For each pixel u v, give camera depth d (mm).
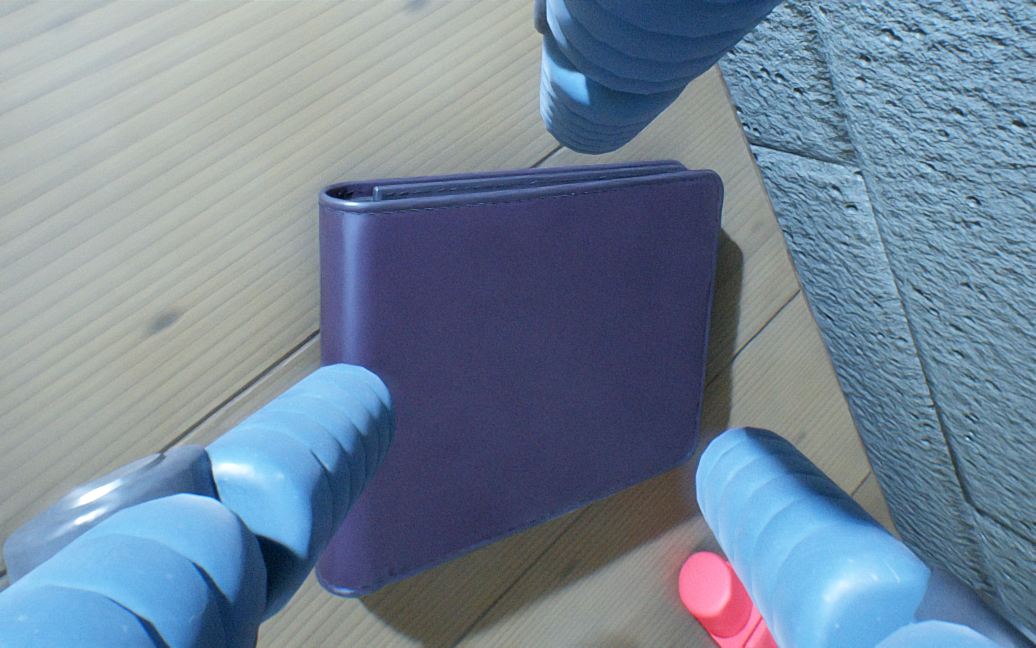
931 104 224
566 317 173
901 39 219
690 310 199
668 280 192
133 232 141
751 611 231
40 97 130
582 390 181
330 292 148
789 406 256
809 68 261
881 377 345
